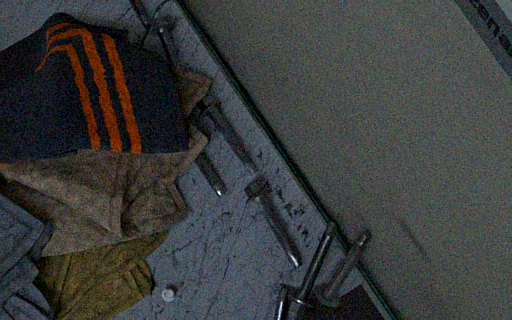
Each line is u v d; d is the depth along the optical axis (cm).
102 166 85.1
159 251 87.7
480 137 51.6
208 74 94.5
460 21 46.7
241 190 90.1
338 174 81.0
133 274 85.8
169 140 85.5
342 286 86.9
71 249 83.5
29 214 81.8
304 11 66.9
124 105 86.3
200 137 89.0
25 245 81.0
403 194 68.3
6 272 79.6
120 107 86.1
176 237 88.2
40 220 82.0
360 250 81.6
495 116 48.6
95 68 87.1
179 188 90.0
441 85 52.6
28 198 84.4
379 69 59.8
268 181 90.5
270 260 87.6
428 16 49.6
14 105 85.2
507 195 52.4
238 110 93.1
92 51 88.0
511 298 59.9
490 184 53.6
